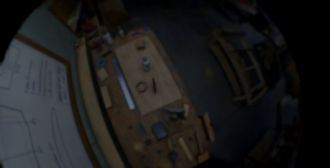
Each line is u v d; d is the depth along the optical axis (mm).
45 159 191
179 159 864
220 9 1500
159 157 876
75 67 591
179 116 796
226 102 1584
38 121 213
